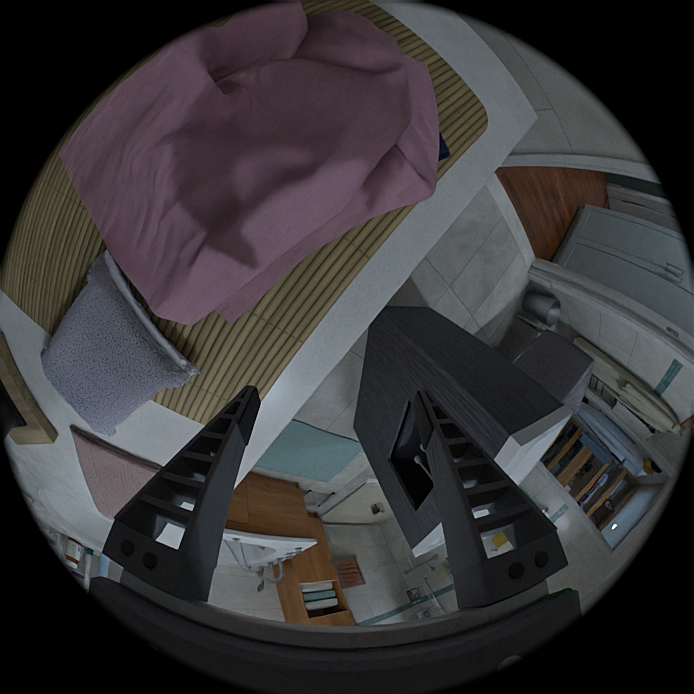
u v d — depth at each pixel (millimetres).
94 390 115
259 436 226
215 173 96
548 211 1189
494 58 86
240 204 106
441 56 90
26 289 72
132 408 138
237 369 182
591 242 1082
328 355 205
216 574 1110
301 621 956
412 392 863
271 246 121
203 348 165
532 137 486
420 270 1148
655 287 598
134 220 101
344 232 153
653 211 761
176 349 157
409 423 1045
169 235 108
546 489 1560
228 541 1356
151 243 109
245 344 174
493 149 149
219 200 104
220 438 69
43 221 61
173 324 148
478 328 1469
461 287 1271
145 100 58
